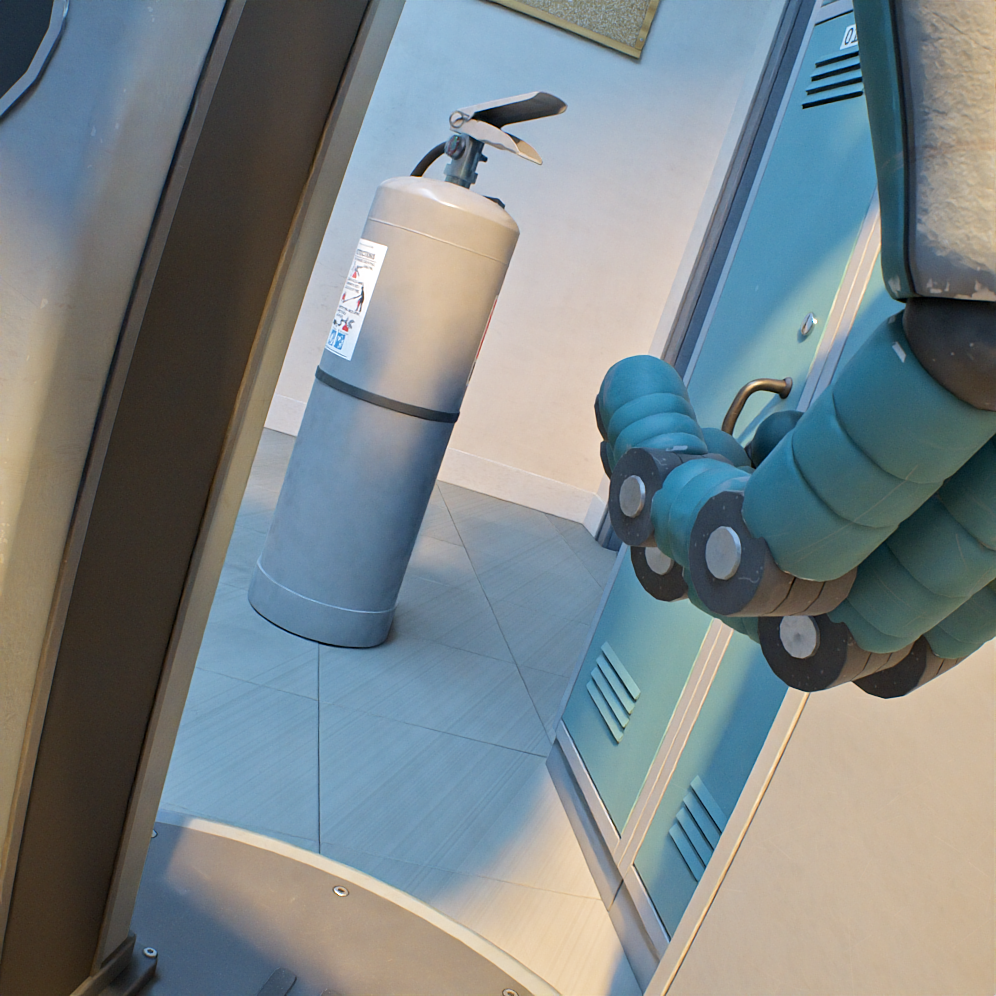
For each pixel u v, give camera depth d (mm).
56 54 192
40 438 211
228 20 214
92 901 326
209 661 1217
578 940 910
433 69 2497
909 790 433
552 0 2483
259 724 1111
